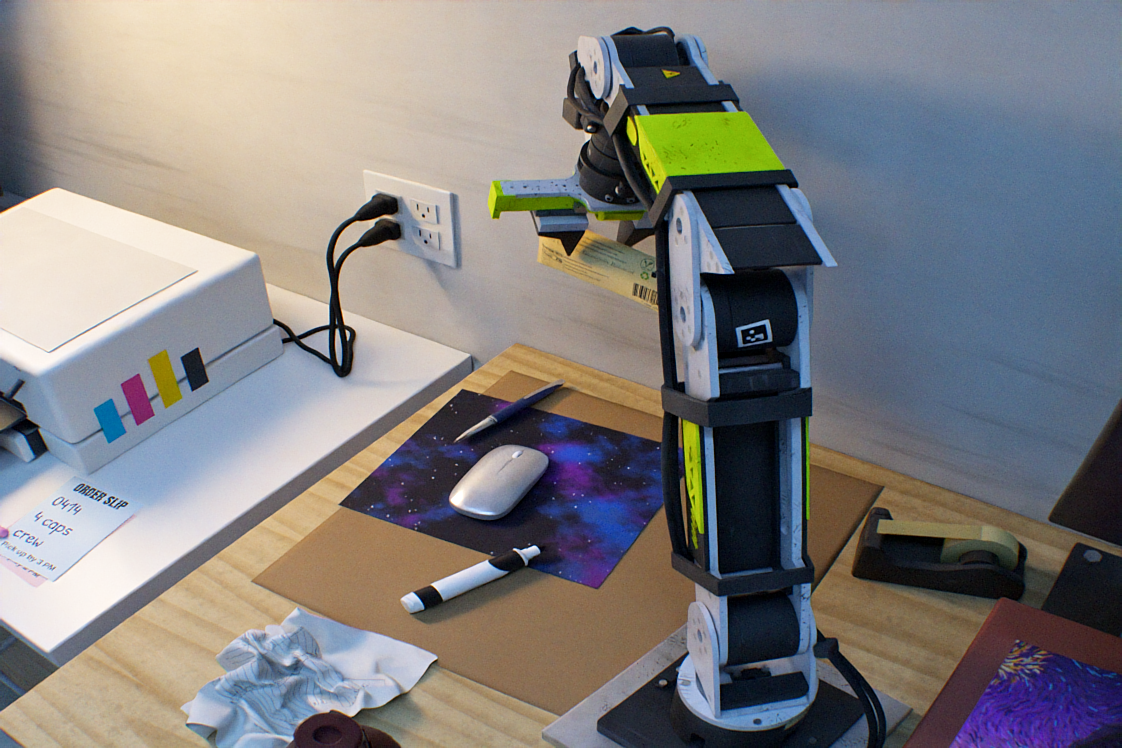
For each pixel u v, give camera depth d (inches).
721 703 27.42
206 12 44.63
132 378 43.08
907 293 35.84
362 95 43.20
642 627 35.05
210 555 41.28
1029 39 27.43
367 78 42.39
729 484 27.61
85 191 60.60
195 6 44.73
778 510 27.65
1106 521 22.77
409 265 48.95
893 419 39.85
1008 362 35.33
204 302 44.69
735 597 28.11
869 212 34.54
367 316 53.30
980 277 33.81
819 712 30.70
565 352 47.27
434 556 37.70
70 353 40.06
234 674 30.84
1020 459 37.69
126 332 41.76
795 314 24.45
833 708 30.80
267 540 38.19
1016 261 32.65
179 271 44.74
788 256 22.73
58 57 53.15
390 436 43.05
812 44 31.41
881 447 41.10
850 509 39.61
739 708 27.89
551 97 38.28
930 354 36.97
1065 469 36.80
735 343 24.71
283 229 52.28
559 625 35.13
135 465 44.07
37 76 55.51
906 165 32.59
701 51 28.64
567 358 47.47
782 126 34.09
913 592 36.10
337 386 48.65
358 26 40.66
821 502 39.94
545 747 31.02
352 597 36.03
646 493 40.35
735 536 28.11
